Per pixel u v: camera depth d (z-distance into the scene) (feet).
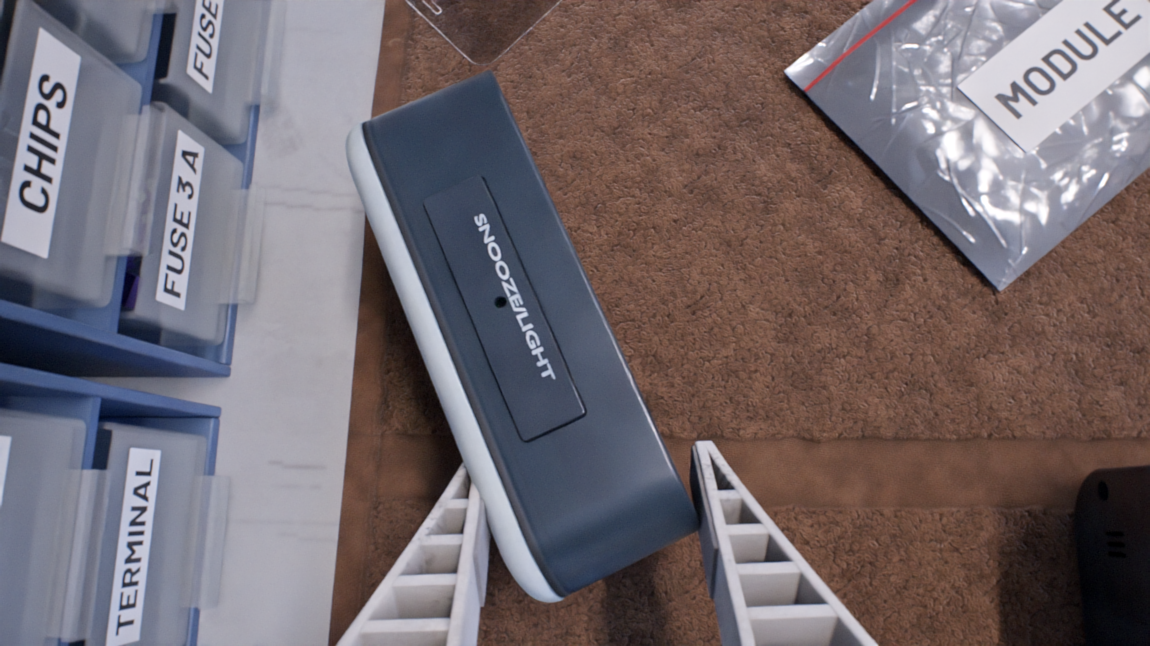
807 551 0.795
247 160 0.953
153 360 0.797
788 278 0.855
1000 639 0.759
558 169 0.910
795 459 0.815
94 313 0.725
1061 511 0.777
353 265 0.926
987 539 0.779
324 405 0.895
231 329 0.915
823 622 0.500
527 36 0.950
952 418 0.807
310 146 0.965
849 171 0.872
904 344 0.827
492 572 0.825
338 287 0.923
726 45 0.919
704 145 0.897
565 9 0.952
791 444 0.819
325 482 0.876
